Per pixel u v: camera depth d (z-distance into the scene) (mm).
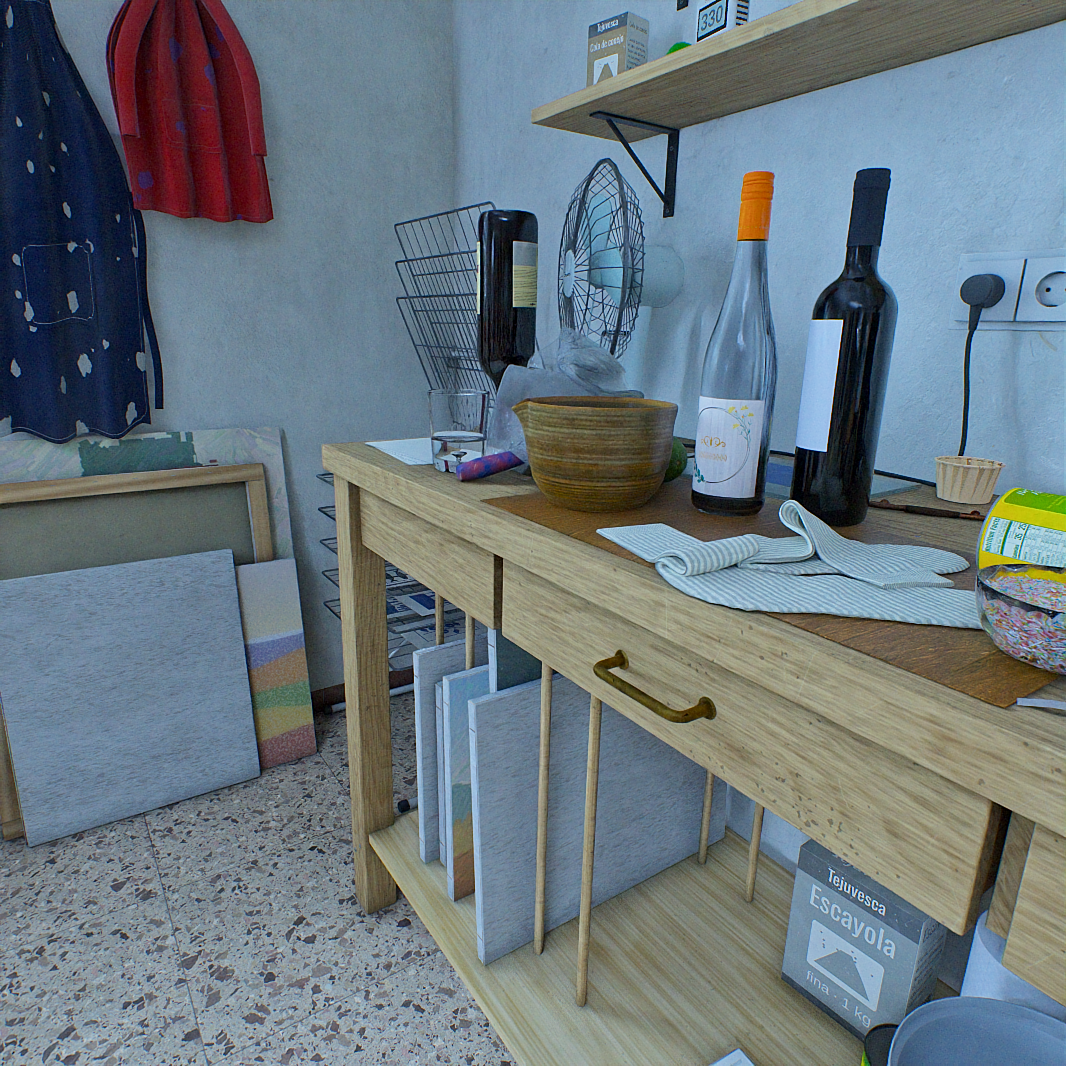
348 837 1534
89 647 1511
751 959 1050
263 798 1654
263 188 1572
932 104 908
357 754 1249
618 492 733
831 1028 948
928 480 975
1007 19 786
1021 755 351
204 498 1670
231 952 1248
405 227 1838
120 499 1576
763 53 897
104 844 1498
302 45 1612
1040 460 862
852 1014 935
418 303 1905
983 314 880
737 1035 936
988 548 532
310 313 1757
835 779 474
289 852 1487
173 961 1228
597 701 847
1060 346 830
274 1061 1066
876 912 886
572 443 716
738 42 874
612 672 655
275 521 1767
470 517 779
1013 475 889
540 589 735
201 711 1643
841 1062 904
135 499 1592
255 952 1249
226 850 1489
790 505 635
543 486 766
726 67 947
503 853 1011
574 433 712
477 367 1750
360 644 1191
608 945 1068
